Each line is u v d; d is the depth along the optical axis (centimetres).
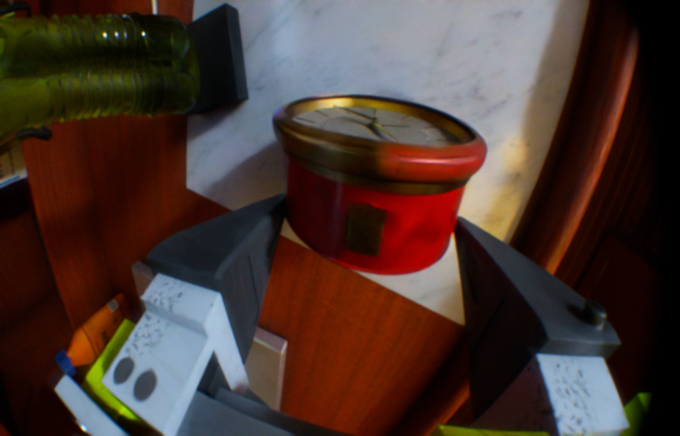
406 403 18.6
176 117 18.7
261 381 23.4
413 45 10.5
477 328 5.7
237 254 6.2
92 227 31.0
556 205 8.4
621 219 44.1
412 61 10.8
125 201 26.0
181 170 20.3
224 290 5.6
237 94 14.1
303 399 24.1
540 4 6.7
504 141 9.9
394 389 18.7
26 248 37.0
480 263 5.9
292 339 21.5
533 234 9.9
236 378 6.7
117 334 6.6
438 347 15.6
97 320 29.9
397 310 16.2
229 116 16.5
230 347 6.2
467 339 6.2
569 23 6.2
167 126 19.4
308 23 12.3
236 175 17.9
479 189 11.3
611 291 42.6
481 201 11.4
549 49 7.2
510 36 8.1
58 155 23.3
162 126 19.6
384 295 16.2
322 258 17.4
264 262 8.4
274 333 22.3
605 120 5.4
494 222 11.4
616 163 41.5
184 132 18.8
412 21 10.1
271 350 21.0
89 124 24.8
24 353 32.5
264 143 16.1
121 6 17.1
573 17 5.9
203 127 17.7
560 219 8.0
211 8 14.2
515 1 7.4
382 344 17.7
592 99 6.1
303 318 20.1
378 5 10.5
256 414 5.2
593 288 51.3
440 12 9.4
